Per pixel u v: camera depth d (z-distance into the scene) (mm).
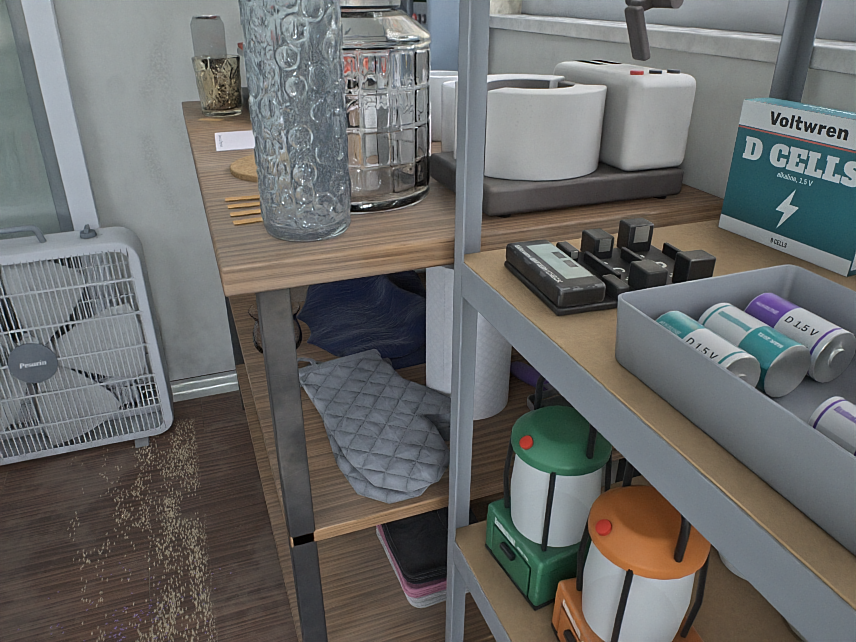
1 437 1446
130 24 1428
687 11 870
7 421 1435
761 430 302
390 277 1260
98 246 1348
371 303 1230
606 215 678
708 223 657
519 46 1149
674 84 666
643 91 656
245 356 1087
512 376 1033
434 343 899
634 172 701
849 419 308
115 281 1391
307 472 698
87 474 1473
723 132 748
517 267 524
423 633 954
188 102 1368
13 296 1375
